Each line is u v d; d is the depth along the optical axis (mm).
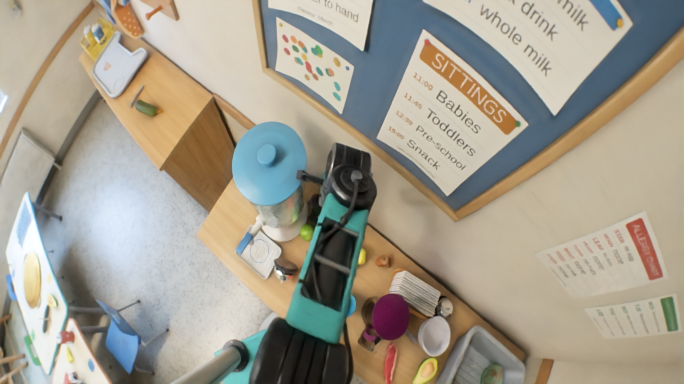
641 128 146
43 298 809
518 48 222
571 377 634
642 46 95
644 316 261
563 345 639
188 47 799
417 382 813
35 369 911
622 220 236
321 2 352
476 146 380
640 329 286
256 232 729
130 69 940
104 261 1405
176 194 1634
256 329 1496
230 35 590
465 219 568
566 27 160
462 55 285
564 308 506
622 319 333
